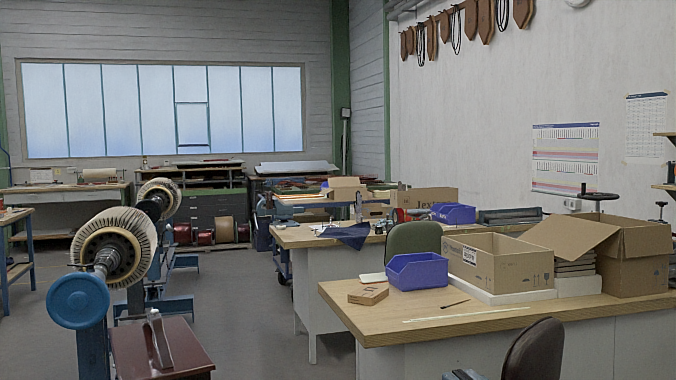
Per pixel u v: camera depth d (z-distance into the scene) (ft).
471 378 3.333
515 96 14.307
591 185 11.715
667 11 9.668
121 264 8.726
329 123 29.494
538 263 6.897
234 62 27.914
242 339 13.136
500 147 15.116
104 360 6.796
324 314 11.594
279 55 28.371
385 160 23.649
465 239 8.172
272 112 28.755
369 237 11.565
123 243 8.731
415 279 7.419
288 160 28.997
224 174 27.897
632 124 10.549
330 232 11.766
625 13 10.595
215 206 25.754
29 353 12.536
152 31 26.578
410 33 20.204
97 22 25.876
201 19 27.208
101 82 26.303
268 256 22.301
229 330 13.772
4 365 11.886
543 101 13.181
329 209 29.867
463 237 8.159
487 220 12.606
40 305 16.221
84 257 8.469
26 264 17.434
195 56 27.219
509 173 14.743
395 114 22.699
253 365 11.617
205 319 14.652
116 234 8.690
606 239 7.001
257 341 12.986
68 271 20.422
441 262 7.517
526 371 5.129
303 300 12.131
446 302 6.876
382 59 24.159
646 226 6.873
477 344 6.359
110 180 26.659
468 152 16.884
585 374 6.830
